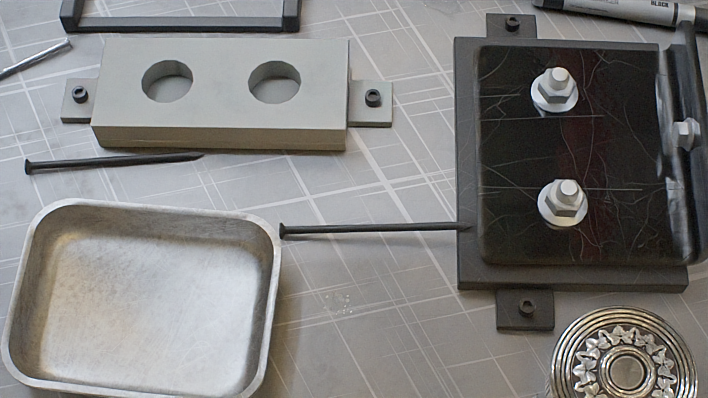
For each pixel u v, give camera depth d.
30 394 0.529
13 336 0.524
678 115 0.575
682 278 0.542
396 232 0.569
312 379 0.532
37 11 0.640
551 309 0.542
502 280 0.543
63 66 0.620
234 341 0.541
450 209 0.575
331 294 0.553
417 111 0.603
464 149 0.578
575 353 0.510
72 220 0.564
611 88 0.588
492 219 0.552
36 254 0.549
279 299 0.552
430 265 0.560
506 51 0.599
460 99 0.592
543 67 0.594
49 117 0.604
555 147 0.571
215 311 0.548
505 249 0.544
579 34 0.627
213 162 0.589
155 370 0.534
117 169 0.588
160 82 0.604
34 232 0.547
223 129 0.574
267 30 0.627
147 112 0.577
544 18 0.632
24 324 0.535
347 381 0.532
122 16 0.636
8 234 0.570
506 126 0.577
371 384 0.531
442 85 0.611
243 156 0.591
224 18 0.627
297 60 0.591
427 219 0.572
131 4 0.640
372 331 0.544
